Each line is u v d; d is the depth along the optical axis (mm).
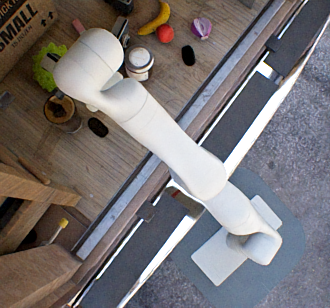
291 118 1657
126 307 1451
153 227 1088
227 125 1165
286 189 1586
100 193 1019
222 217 760
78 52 429
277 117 1654
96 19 1132
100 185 1024
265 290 1206
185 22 1144
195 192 623
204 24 1092
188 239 1231
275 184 1589
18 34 997
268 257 905
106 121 1063
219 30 1144
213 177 622
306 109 1670
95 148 1045
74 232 1005
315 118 1663
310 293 1495
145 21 1138
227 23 1151
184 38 1132
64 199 855
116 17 1137
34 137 1043
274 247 910
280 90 1204
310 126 1653
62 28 1120
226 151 1147
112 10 1141
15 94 1068
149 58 1013
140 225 1087
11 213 712
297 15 1267
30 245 990
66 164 1032
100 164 1036
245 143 1160
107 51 434
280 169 1604
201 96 1093
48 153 1036
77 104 1070
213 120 1176
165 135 540
